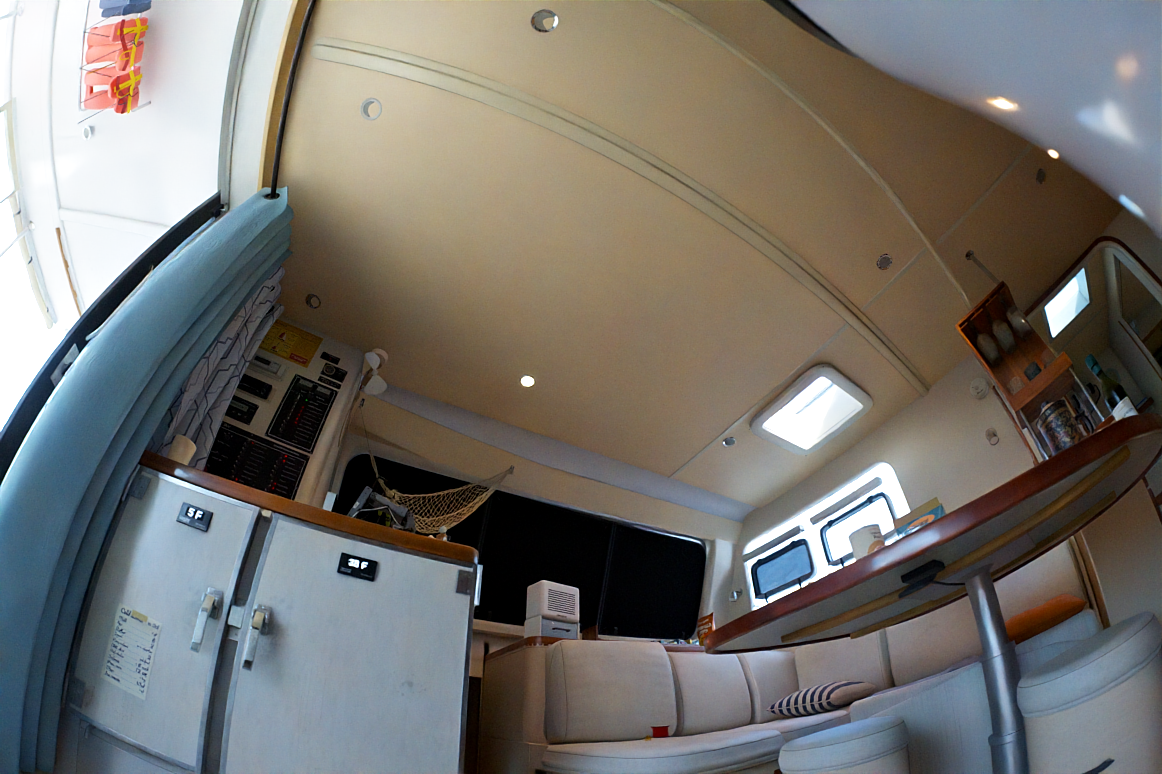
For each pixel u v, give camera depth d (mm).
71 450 439
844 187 1168
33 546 323
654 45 878
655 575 2820
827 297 1543
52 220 951
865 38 140
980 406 1589
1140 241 548
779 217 1316
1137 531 445
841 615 839
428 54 889
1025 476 410
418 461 2265
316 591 793
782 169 1164
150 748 412
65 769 251
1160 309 835
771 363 1896
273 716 604
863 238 1317
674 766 838
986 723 633
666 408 2181
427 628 873
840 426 2187
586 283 1614
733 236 1405
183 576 640
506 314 1741
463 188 1290
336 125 1040
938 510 1065
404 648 823
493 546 2397
